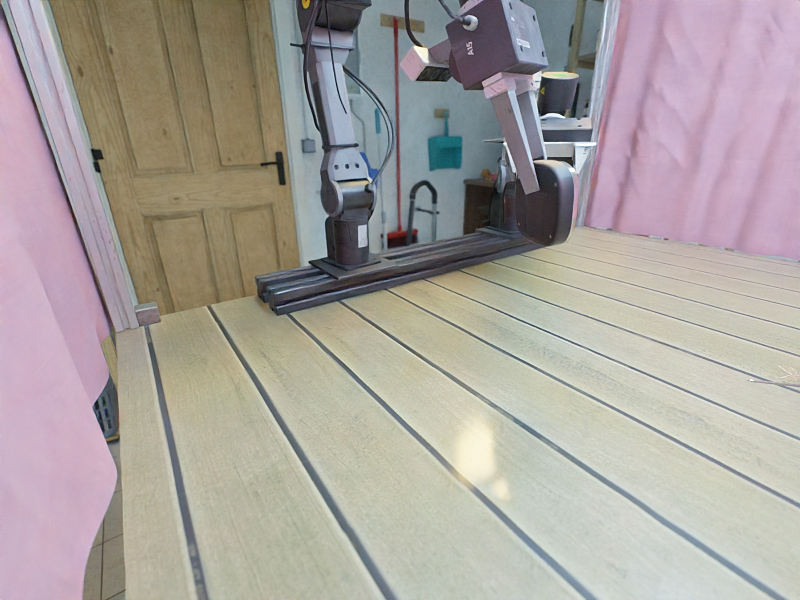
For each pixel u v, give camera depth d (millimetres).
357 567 254
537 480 316
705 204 975
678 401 407
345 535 274
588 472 323
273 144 2022
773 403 402
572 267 833
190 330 579
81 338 412
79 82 1542
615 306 638
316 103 645
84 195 512
